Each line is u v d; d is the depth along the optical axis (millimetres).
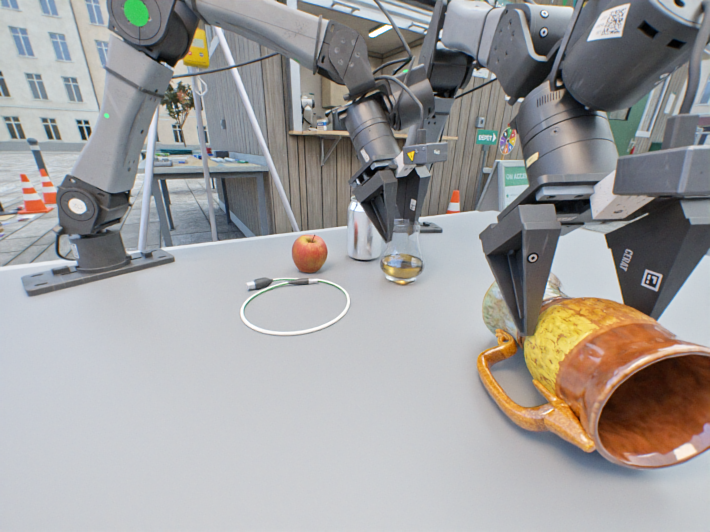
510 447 215
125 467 197
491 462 205
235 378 274
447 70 479
